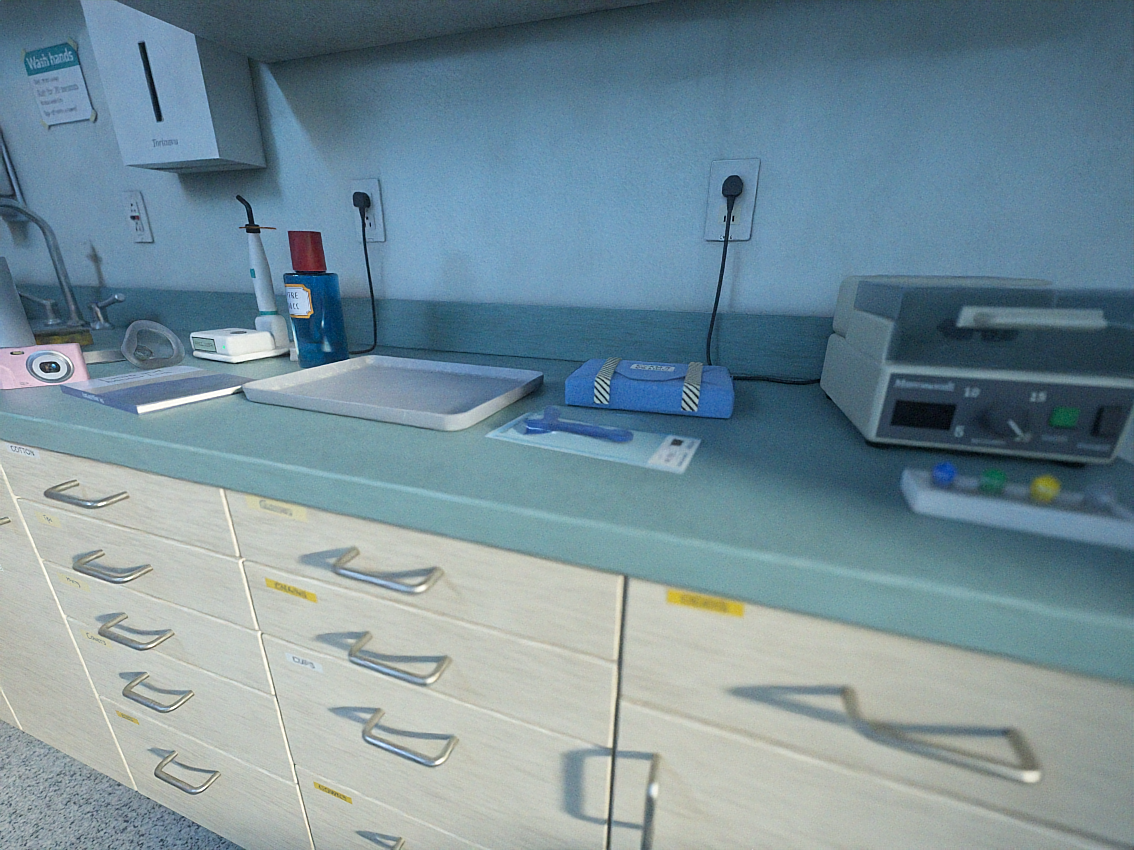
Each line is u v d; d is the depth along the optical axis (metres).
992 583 0.284
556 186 0.834
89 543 0.648
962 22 0.608
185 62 0.882
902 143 0.664
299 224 1.036
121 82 0.945
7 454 0.646
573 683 0.431
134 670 0.725
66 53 1.098
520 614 0.426
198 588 0.591
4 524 0.716
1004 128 0.625
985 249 0.670
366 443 0.489
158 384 0.660
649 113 0.753
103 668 0.761
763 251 0.761
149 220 1.178
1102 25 0.570
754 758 0.390
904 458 0.466
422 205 0.928
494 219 0.890
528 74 0.793
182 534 0.566
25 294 1.287
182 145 0.943
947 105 0.637
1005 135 0.627
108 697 0.790
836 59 0.659
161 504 0.560
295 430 0.524
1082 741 0.301
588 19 0.741
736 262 0.778
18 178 1.289
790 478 0.420
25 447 0.623
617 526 0.341
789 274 0.759
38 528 0.683
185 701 0.673
